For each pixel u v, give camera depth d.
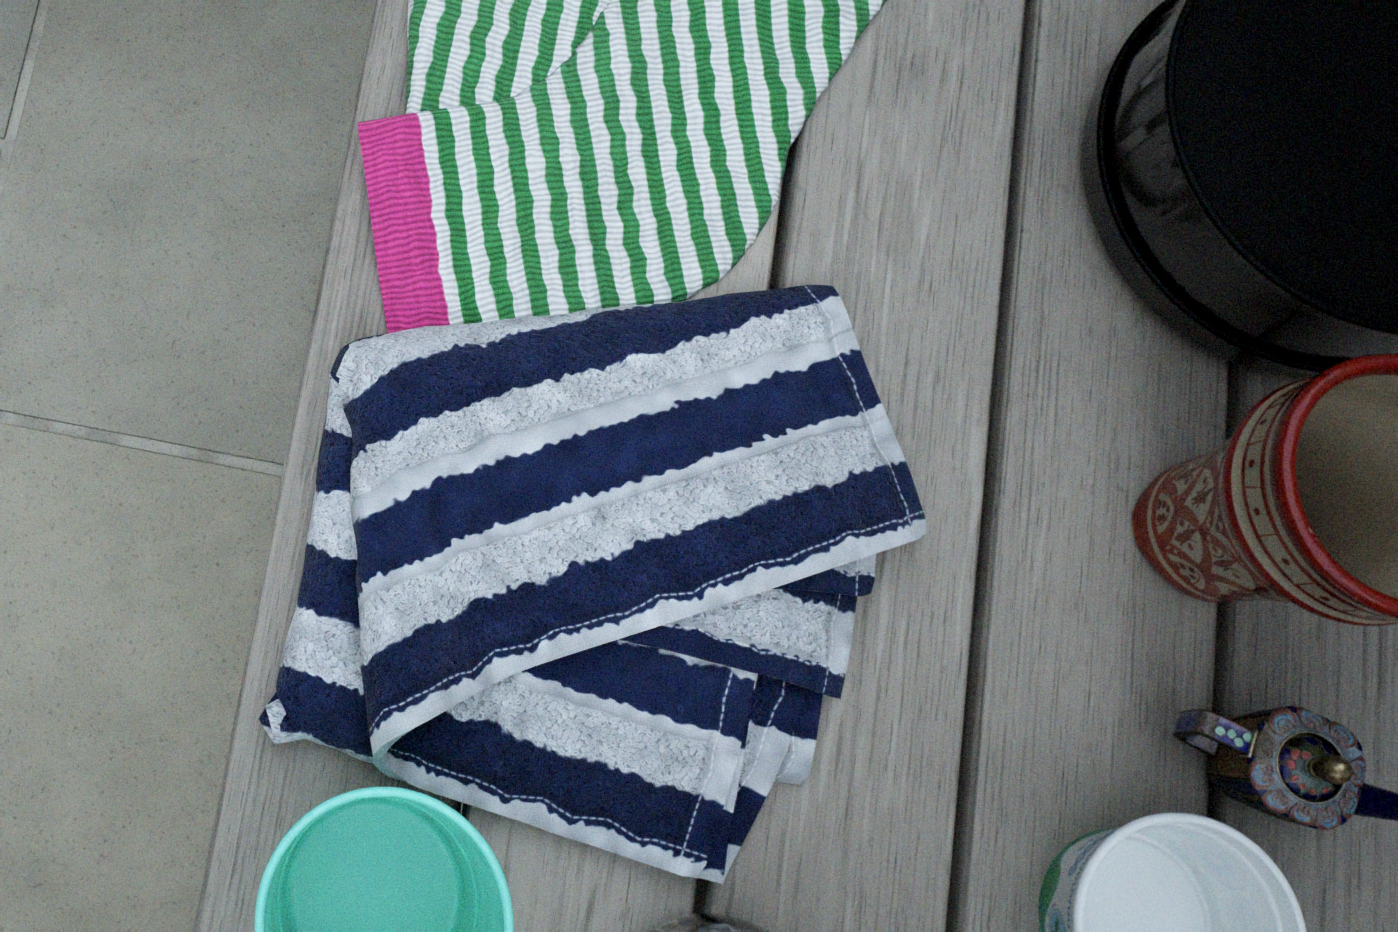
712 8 0.622
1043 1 0.632
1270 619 0.572
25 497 1.330
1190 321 0.578
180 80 1.421
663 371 0.567
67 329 1.365
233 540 1.320
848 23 0.622
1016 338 0.598
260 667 0.569
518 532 0.548
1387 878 0.550
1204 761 0.560
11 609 1.307
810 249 0.607
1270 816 0.555
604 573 0.545
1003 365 0.599
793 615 0.551
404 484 0.546
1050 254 0.606
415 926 0.545
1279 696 0.565
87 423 1.345
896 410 0.591
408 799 0.464
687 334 0.574
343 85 1.419
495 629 0.544
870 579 0.561
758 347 0.574
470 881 0.521
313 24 1.433
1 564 1.316
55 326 1.366
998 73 0.624
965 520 0.581
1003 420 0.591
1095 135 0.597
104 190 1.396
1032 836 0.554
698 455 0.555
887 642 0.570
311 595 0.555
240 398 1.349
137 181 1.398
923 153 0.616
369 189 0.601
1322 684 0.566
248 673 0.569
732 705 0.546
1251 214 0.534
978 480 0.585
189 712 1.286
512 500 0.551
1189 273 0.560
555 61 0.618
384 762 0.531
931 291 0.602
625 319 0.578
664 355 0.570
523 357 0.565
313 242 1.383
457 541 0.546
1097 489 0.584
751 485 0.552
